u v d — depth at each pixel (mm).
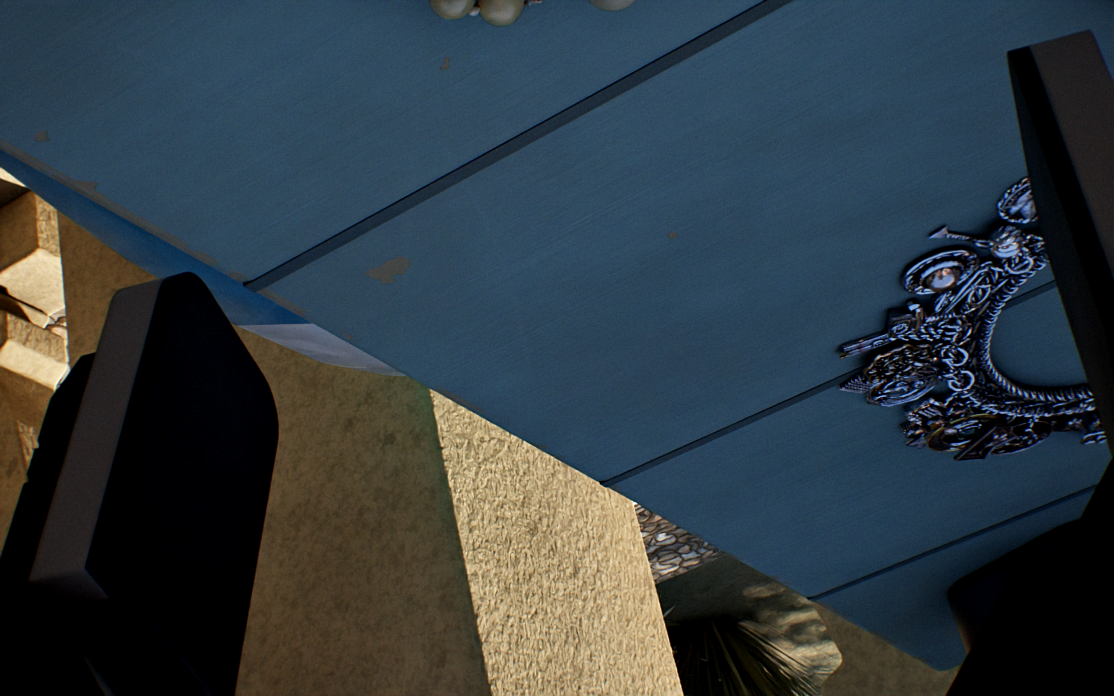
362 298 292
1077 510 465
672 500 398
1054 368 379
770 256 309
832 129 278
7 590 137
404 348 310
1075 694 87
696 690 3211
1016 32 265
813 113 273
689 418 361
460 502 715
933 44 263
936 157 292
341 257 280
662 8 242
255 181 257
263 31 228
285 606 730
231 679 145
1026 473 432
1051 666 89
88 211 407
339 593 717
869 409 377
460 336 311
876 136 282
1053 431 410
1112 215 119
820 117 274
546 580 757
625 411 352
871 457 401
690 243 299
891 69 267
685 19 245
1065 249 128
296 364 775
